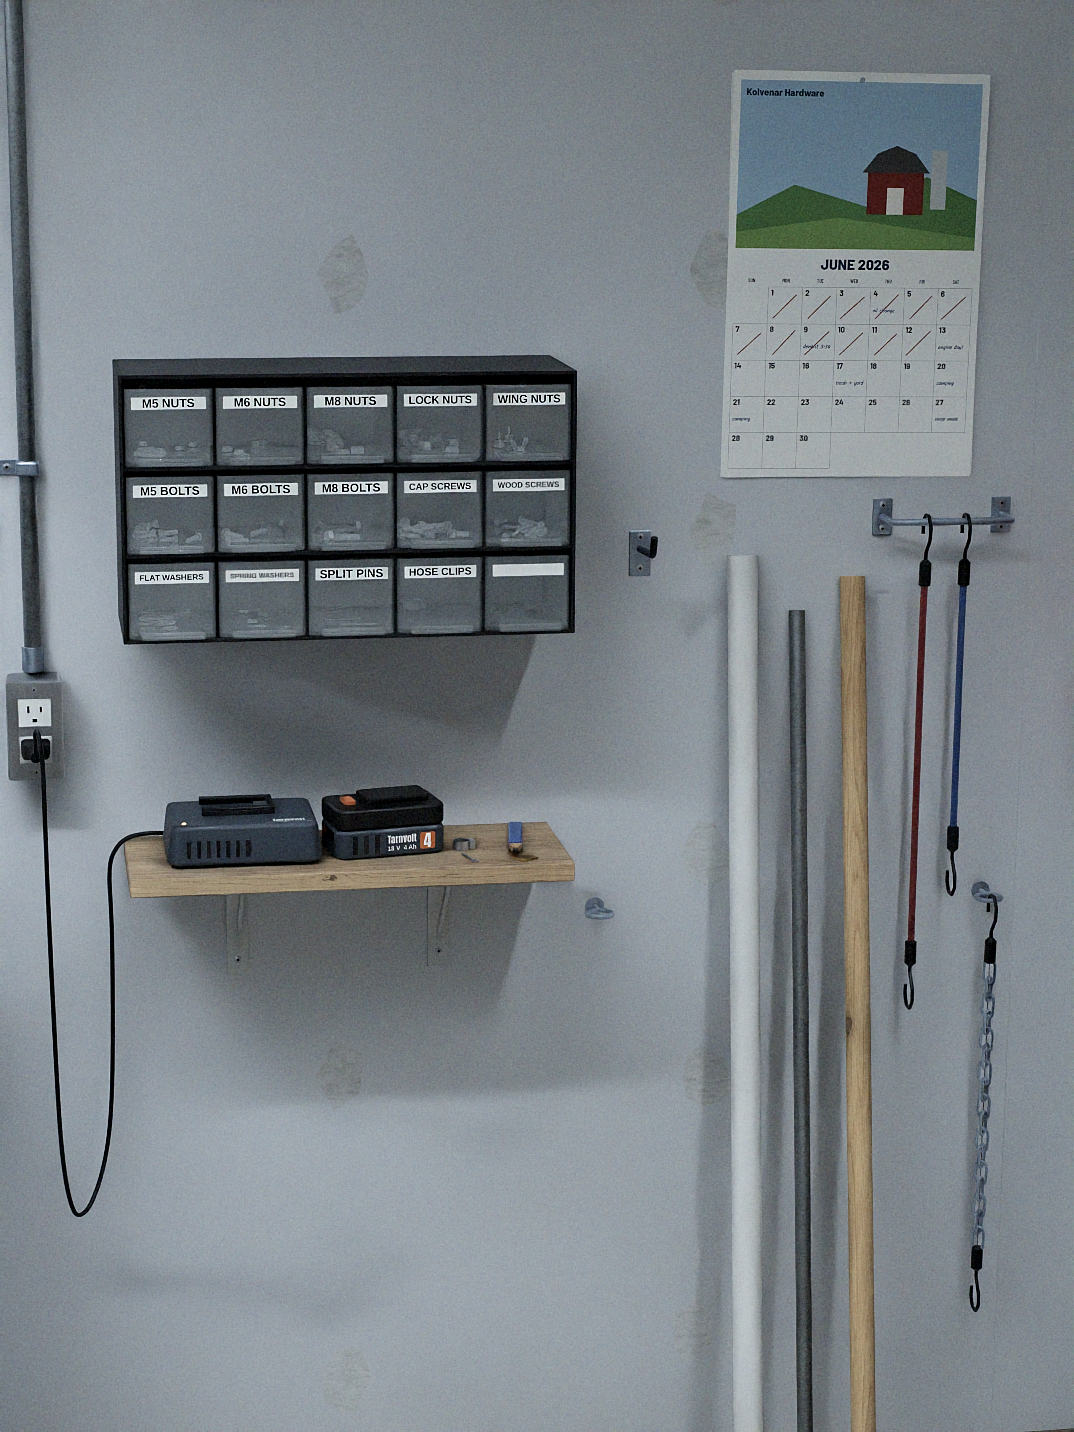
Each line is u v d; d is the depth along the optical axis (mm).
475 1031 3310
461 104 3087
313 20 3044
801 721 3260
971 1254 3427
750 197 3157
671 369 3186
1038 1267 3491
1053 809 3369
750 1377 3299
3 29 2994
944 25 3156
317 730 3205
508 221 3122
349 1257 3343
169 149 3047
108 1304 3306
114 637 3146
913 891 3316
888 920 3366
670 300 3169
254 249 3083
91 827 3186
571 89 3103
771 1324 3450
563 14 3085
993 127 3188
